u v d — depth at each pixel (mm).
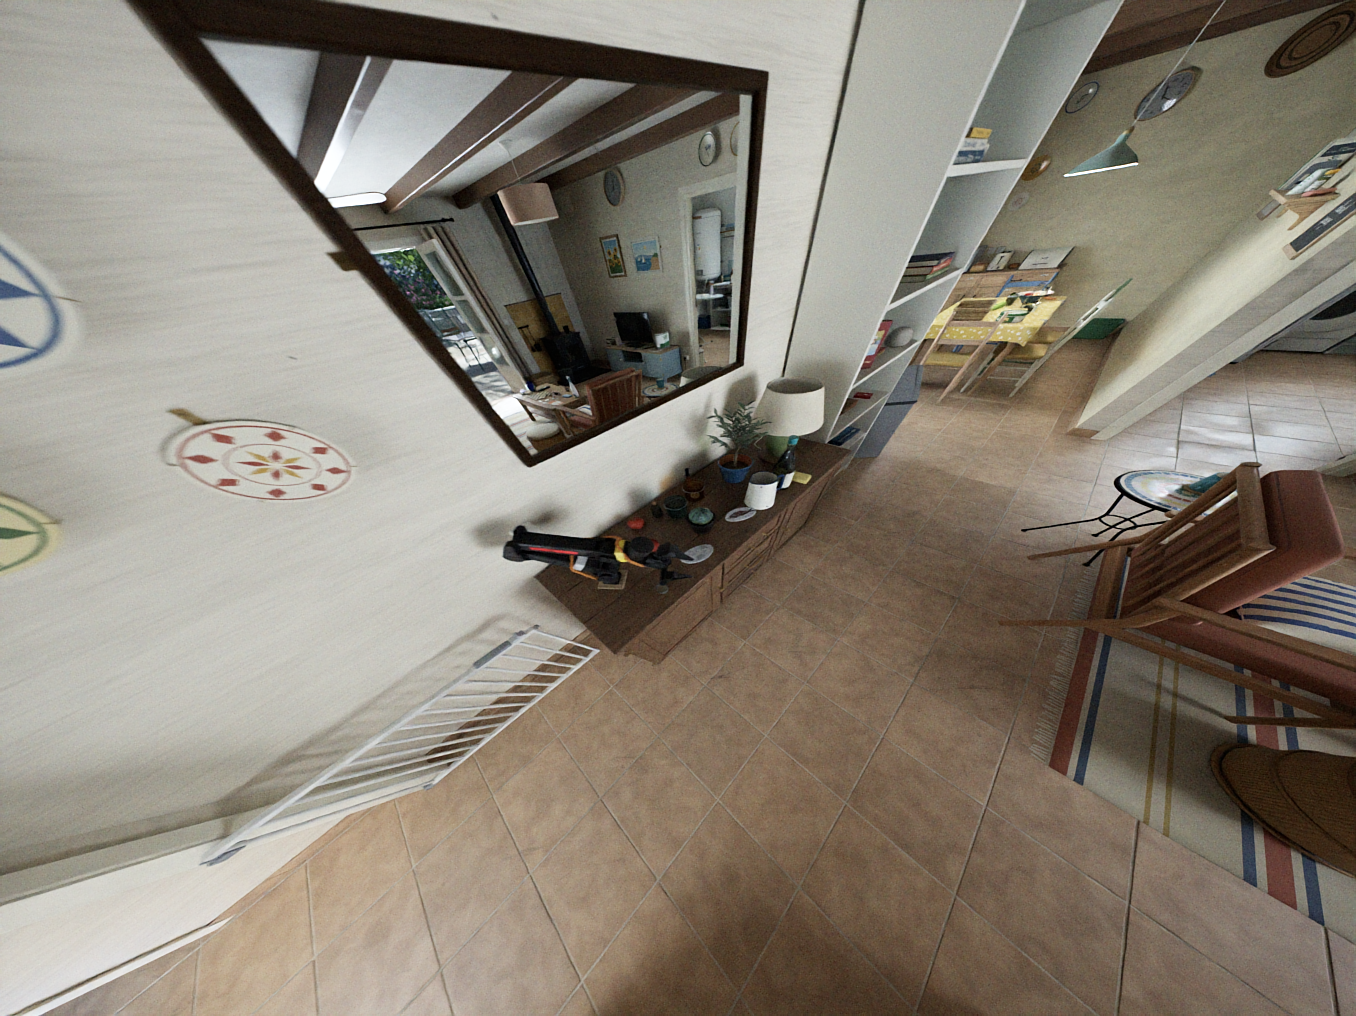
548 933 938
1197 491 1241
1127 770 1028
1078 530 1734
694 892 960
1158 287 3225
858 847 983
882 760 1129
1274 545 764
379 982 912
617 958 889
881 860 958
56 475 346
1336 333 2624
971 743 1131
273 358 397
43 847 548
